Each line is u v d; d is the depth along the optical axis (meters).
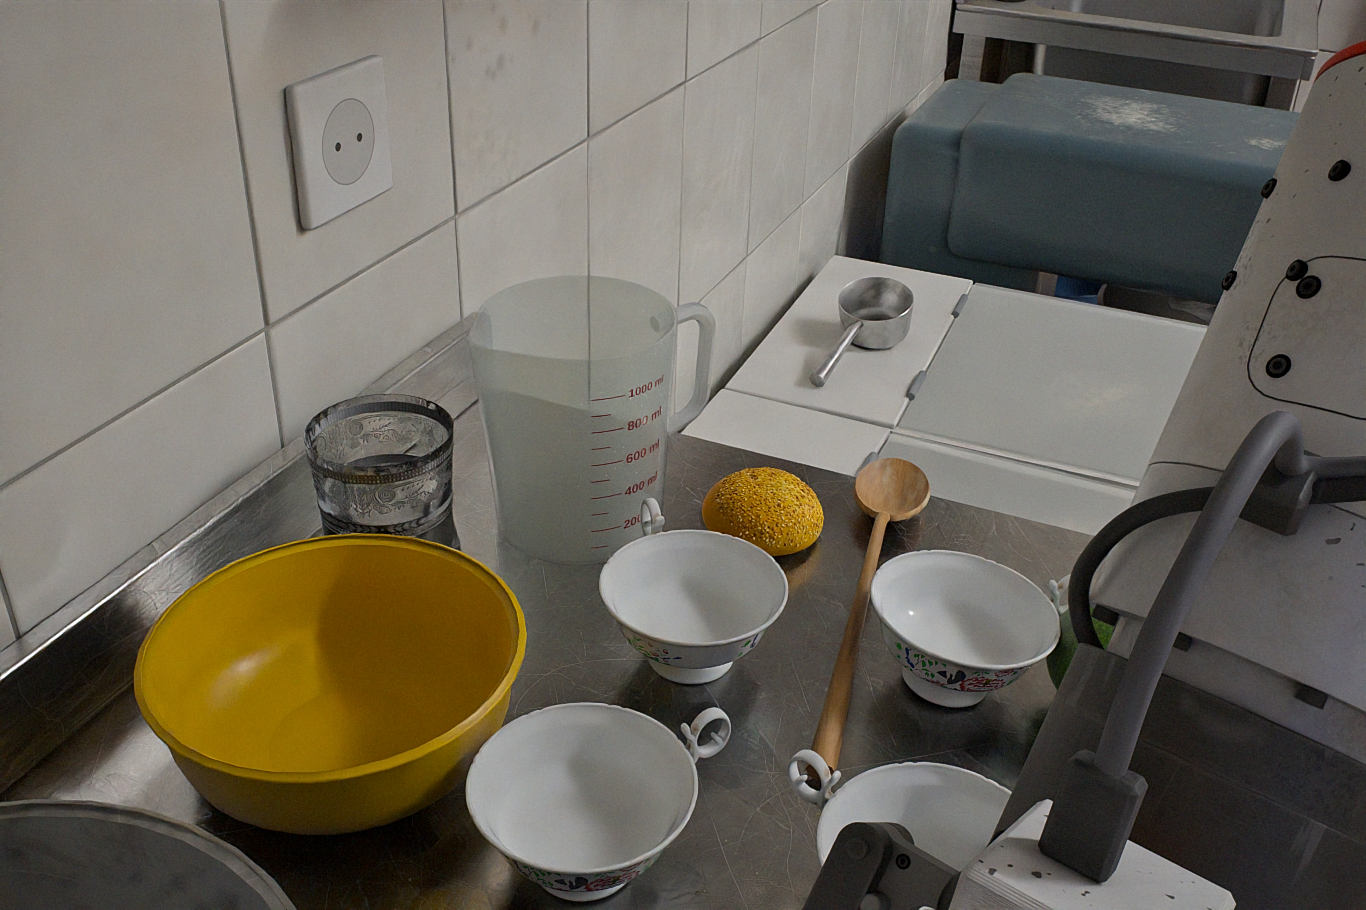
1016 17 2.199
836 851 0.301
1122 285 1.757
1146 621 0.196
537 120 0.972
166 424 0.677
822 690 0.683
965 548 0.801
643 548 0.711
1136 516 0.268
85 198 0.591
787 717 0.665
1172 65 2.180
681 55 1.195
